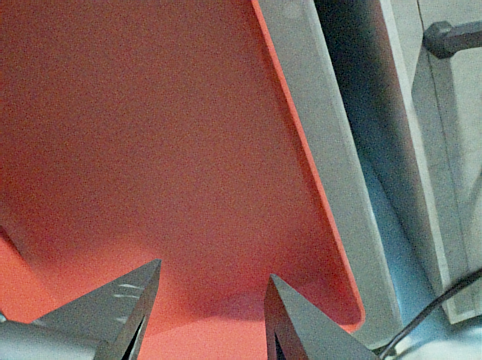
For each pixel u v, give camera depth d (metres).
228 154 0.372
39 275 0.395
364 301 0.445
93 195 0.375
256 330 0.407
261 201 0.390
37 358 0.126
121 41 0.332
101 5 0.321
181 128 0.360
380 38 0.373
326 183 0.393
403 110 0.380
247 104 0.358
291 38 0.345
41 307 0.388
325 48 0.351
